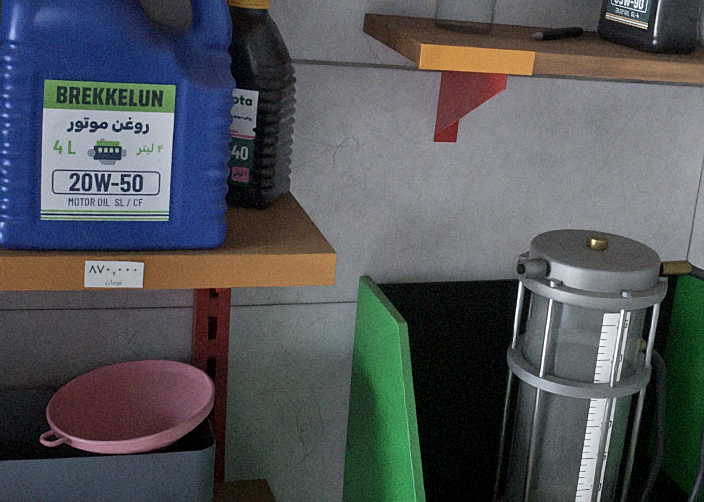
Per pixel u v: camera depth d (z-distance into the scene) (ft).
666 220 4.902
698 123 4.855
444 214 4.350
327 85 3.979
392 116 4.137
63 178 2.812
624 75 3.831
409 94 4.149
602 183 4.685
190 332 3.938
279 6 3.817
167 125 2.925
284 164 3.613
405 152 4.201
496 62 3.570
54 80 2.741
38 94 2.731
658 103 4.724
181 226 3.013
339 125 4.040
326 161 4.050
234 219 3.391
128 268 2.940
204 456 3.412
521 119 4.415
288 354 4.159
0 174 2.752
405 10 4.057
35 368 3.667
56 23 2.712
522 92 4.387
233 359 4.050
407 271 4.331
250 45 3.406
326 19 3.915
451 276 4.435
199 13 3.035
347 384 4.318
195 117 2.960
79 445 3.223
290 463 4.275
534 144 4.474
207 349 3.894
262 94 3.435
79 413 3.518
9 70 2.690
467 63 3.520
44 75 2.728
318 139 4.013
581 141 4.581
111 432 3.556
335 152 4.059
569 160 4.575
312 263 3.221
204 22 3.040
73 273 2.866
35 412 3.545
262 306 4.060
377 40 4.032
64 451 3.625
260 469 4.214
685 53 4.137
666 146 4.801
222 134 3.026
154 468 3.330
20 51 2.687
